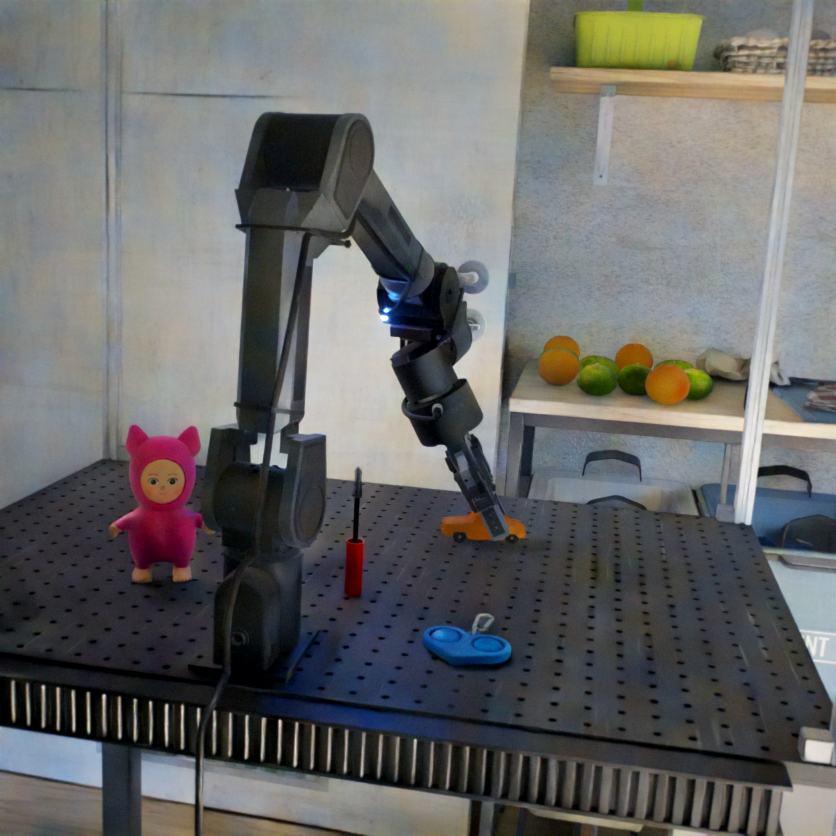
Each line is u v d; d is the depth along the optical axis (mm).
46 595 942
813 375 1815
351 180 814
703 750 732
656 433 1461
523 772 732
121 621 895
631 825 1648
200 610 928
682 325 1838
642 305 1844
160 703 773
